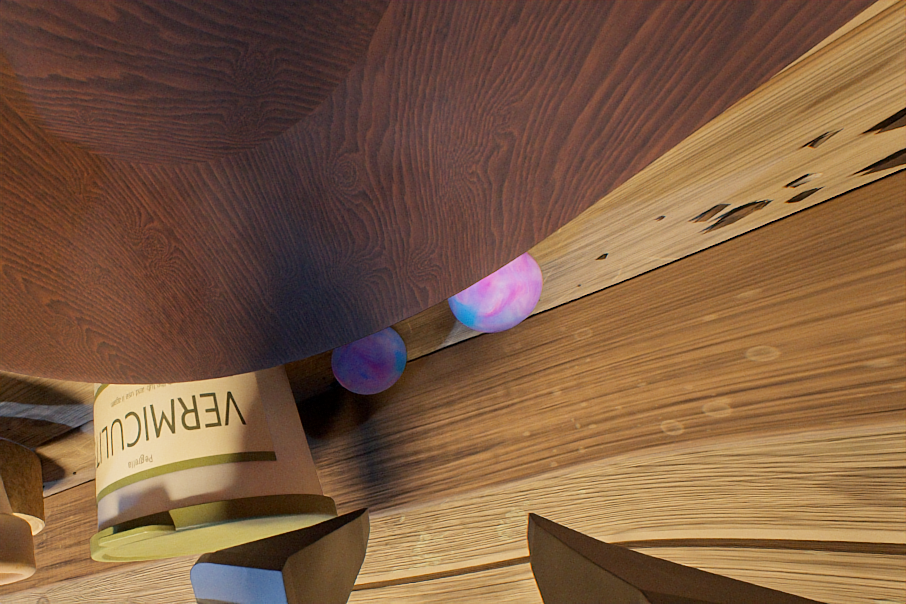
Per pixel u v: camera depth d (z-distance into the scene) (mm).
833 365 211
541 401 249
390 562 313
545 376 250
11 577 231
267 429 205
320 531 151
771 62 91
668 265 233
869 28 162
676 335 226
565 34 98
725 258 226
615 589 98
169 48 102
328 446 315
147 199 136
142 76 106
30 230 125
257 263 146
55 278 134
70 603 480
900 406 206
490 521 284
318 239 140
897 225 215
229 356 155
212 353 155
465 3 101
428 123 113
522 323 259
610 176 100
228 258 146
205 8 97
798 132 184
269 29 102
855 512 226
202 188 137
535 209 109
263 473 195
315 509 198
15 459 319
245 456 194
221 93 113
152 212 138
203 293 150
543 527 139
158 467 195
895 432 228
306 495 197
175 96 112
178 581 408
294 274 146
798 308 217
